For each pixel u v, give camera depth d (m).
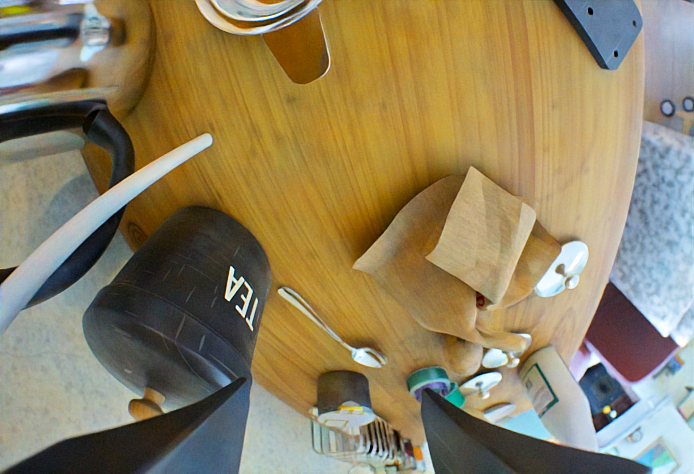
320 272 0.183
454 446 0.057
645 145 0.817
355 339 0.227
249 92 0.118
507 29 0.133
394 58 0.130
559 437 0.250
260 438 0.214
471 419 0.061
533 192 0.194
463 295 0.166
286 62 0.093
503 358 0.292
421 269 0.180
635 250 0.895
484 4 0.123
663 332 0.734
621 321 1.292
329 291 0.193
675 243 0.693
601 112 0.175
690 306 0.626
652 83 1.152
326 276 0.186
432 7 0.120
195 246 0.108
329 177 0.153
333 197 0.159
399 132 0.150
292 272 0.177
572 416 0.239
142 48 0.071
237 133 0.126
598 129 0.182
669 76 1.155
